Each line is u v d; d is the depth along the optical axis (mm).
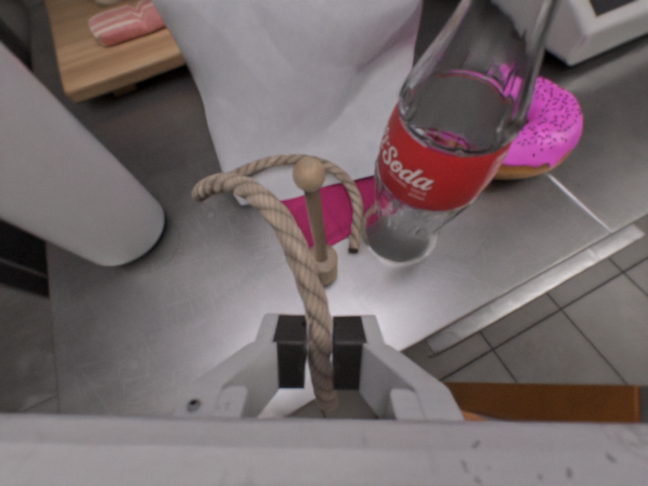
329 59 195
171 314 193
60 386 178
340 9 182
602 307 1004
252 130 217
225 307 194
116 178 169
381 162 130
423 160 107
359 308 189
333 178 227
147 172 248
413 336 180
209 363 179
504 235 206
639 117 246
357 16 185
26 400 387
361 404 915
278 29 186
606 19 238
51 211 145
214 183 116
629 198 213
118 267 211
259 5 183
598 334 968
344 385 87
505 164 199
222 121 219
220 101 217
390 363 73
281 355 83
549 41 263
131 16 286
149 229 200
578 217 209
